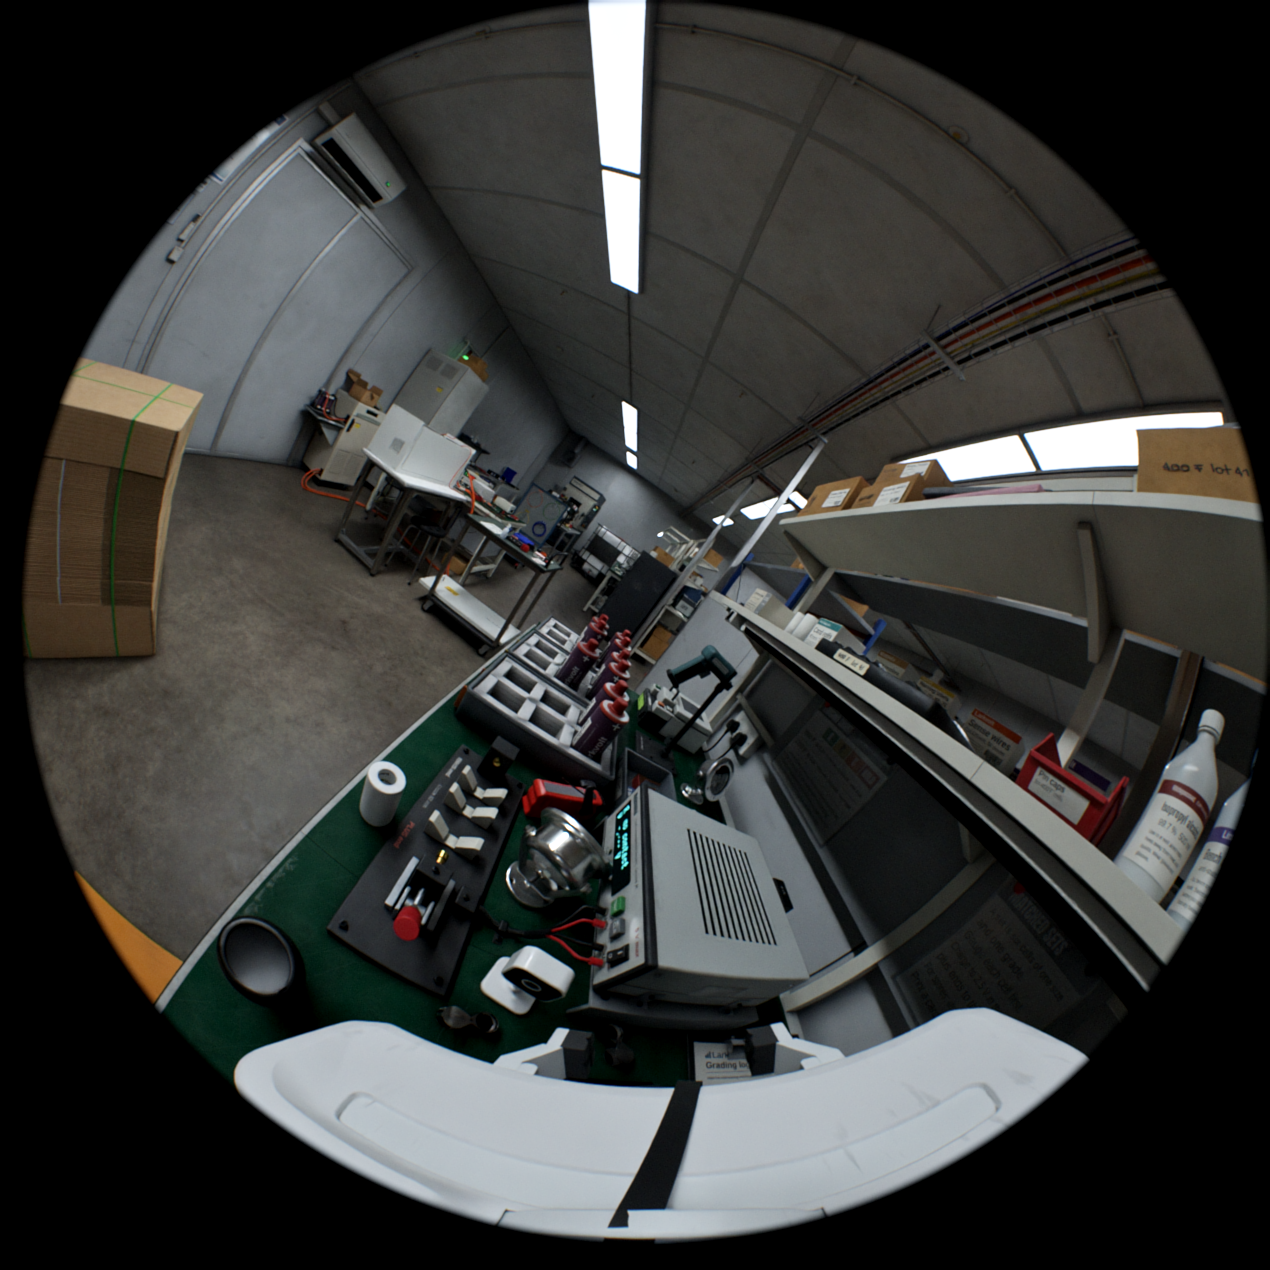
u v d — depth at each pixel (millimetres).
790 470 3497
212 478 1055
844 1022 228
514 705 633
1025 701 2858
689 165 662
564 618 4241
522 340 4148
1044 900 77
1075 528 190
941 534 468
